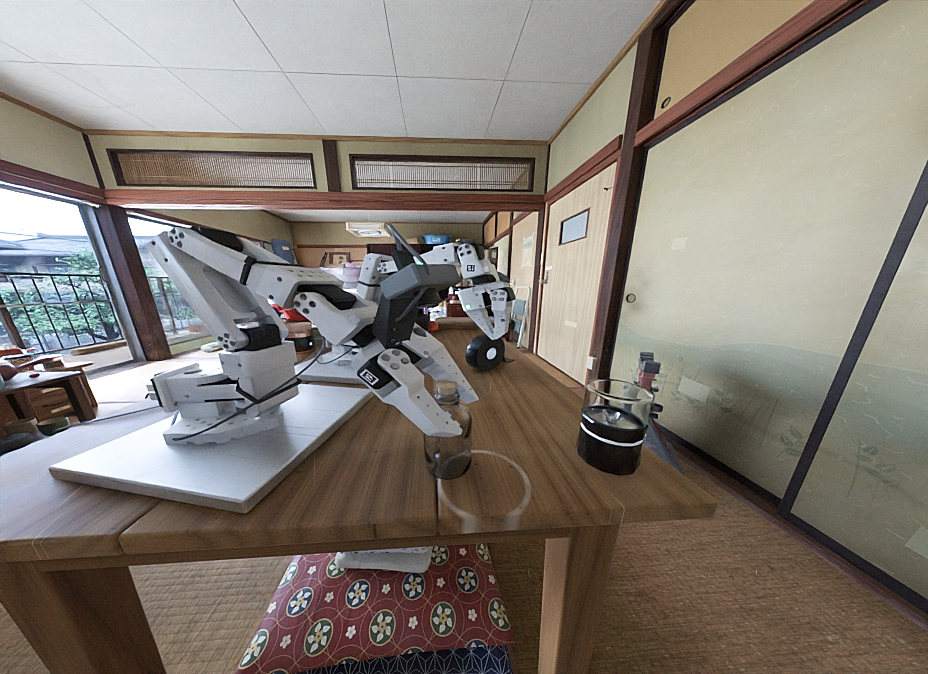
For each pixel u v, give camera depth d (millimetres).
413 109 1655
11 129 1529
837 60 633
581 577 240
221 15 1072
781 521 719
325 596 450
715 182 910
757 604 535
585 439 214
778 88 740
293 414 278
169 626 508
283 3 1028
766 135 770
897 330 542
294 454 212
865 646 472
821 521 657
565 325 1890
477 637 404
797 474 698
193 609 534
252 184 2031
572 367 1810
